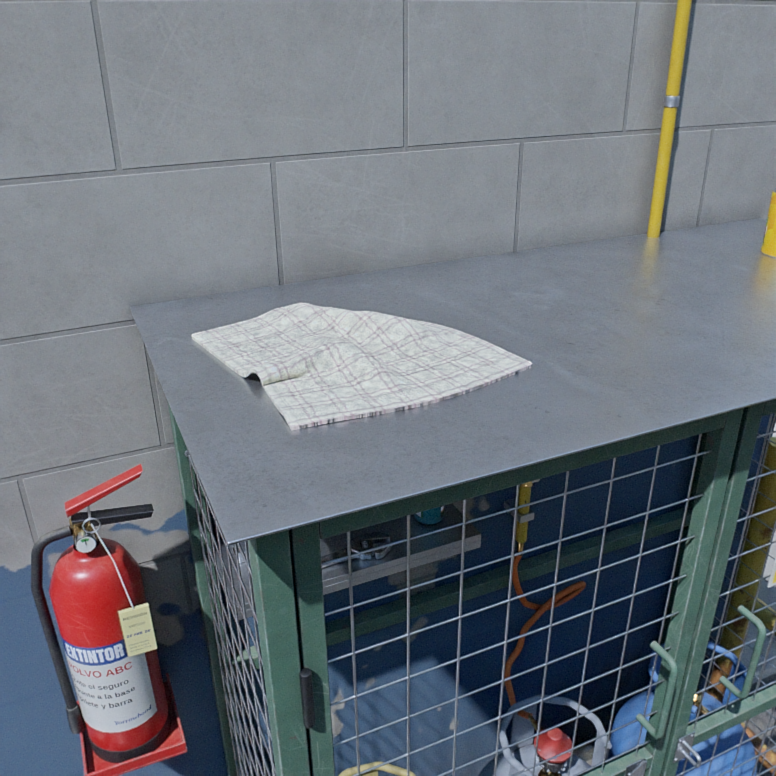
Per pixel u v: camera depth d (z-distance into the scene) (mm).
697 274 1128
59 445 1055
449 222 1173
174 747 1154
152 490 1143
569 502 1547
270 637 671
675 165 1315
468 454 662
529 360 845
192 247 1023
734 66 1283
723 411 732
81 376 1029
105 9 870
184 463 1108
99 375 1039
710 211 1392
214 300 1039
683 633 965
